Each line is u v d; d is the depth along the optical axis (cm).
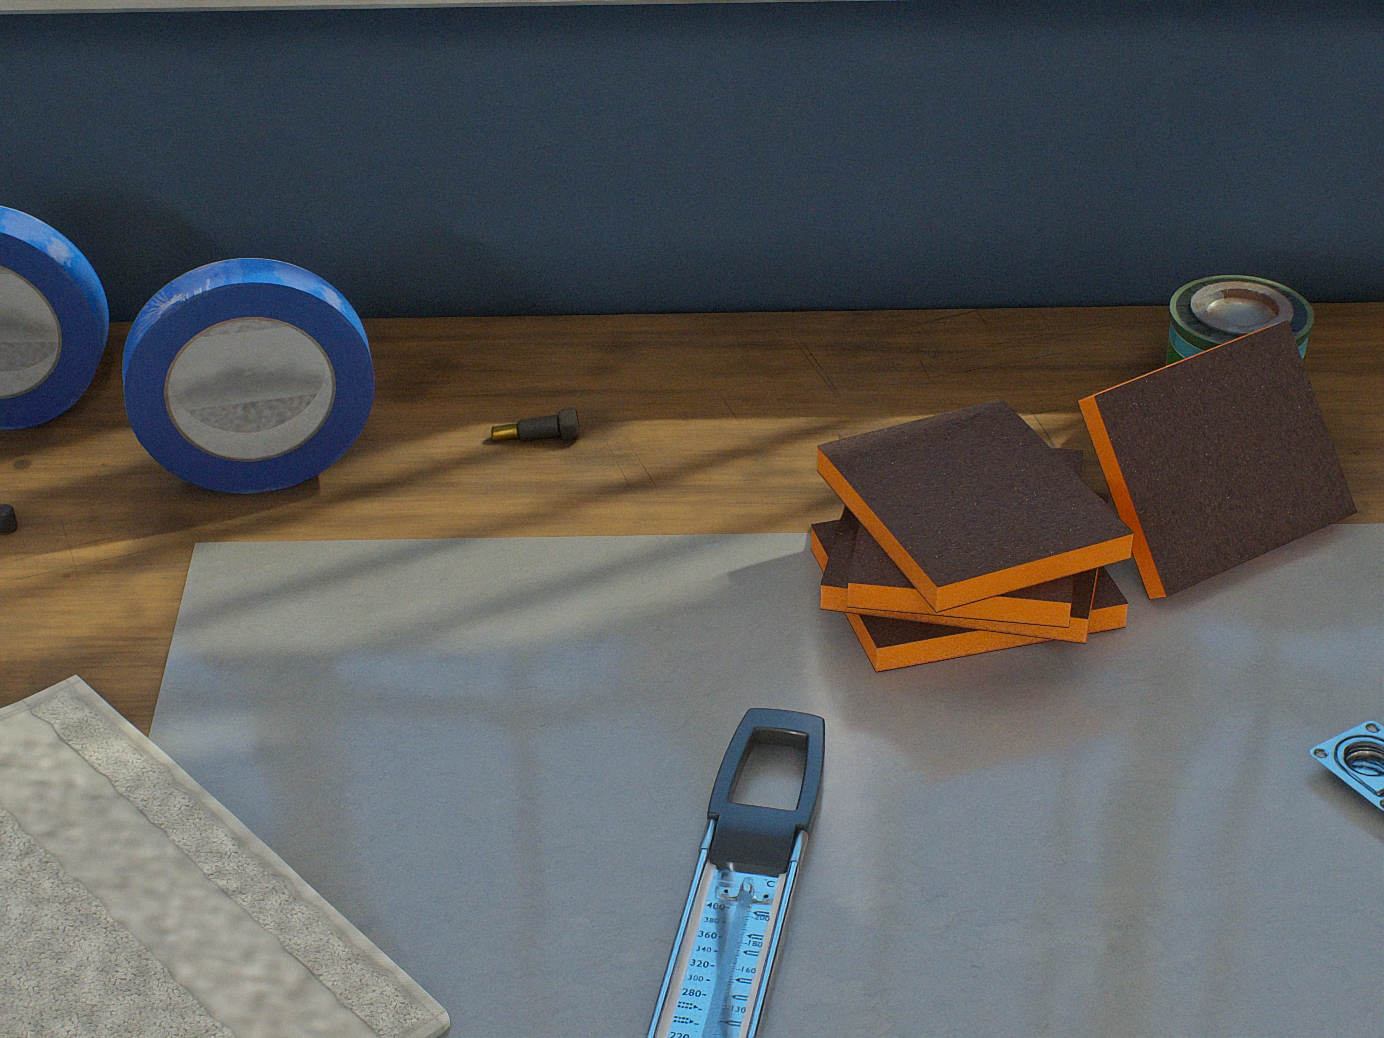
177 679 116.1
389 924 103.2
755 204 139.7
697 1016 98.6
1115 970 100.7
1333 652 116.7
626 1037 98.2
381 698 114.8
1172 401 120.2
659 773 110.5
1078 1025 98.4
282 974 100.5
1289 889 104.3
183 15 133.0
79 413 134.2
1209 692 114.5
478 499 127.4
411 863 106.1
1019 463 119.2
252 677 116.1
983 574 112.3
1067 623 113.7
